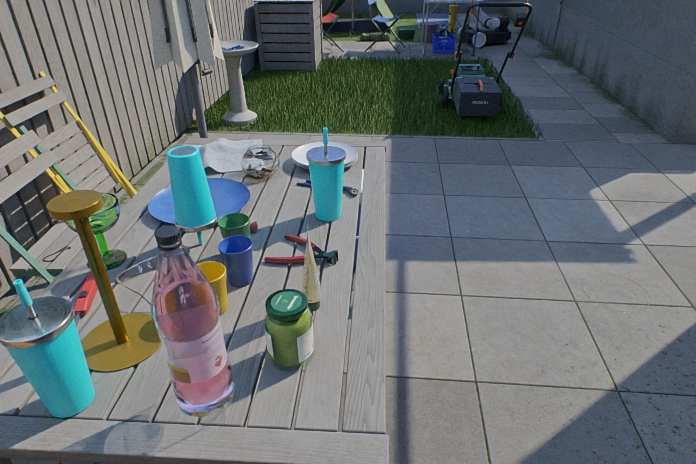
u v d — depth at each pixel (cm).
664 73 388.6
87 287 102.1
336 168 120.6
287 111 449.4
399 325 202.6
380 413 77.3
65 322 69.6
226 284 106.2
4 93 204.7
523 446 154.4
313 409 78.1
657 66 399.4
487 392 172.6
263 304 100.4
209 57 197.2
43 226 236.6
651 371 180.4
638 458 150.6
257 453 71.5
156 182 150.5
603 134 392.0
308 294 95.6
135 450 72.1
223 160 163.1
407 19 926.7
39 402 79.7
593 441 155.7
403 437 157.5
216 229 126.1
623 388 173.8
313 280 93.6
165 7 185.4
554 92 495.9
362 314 97.5
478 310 210.3
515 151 363.1
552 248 251.3
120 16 295.4
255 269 111.8
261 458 70.8
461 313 208.6
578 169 334.6
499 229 267.7
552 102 467.1
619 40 468.7
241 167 159.1
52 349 69.3
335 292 103.6
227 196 141.4
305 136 393.2
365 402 79.2
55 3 238.7
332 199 125.2
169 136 367.0
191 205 109.6
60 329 68.9
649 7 415.7
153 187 147.5
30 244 228.4
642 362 184.2
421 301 215.7
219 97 469.8
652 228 267.2
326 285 105.7
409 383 176.4
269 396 80.3
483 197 300.3
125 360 86.9
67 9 247.6
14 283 66.4
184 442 73.2
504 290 221.9
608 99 474.0
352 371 84.8
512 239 259.2
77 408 76.9
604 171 331.4
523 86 516.1
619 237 259.6
